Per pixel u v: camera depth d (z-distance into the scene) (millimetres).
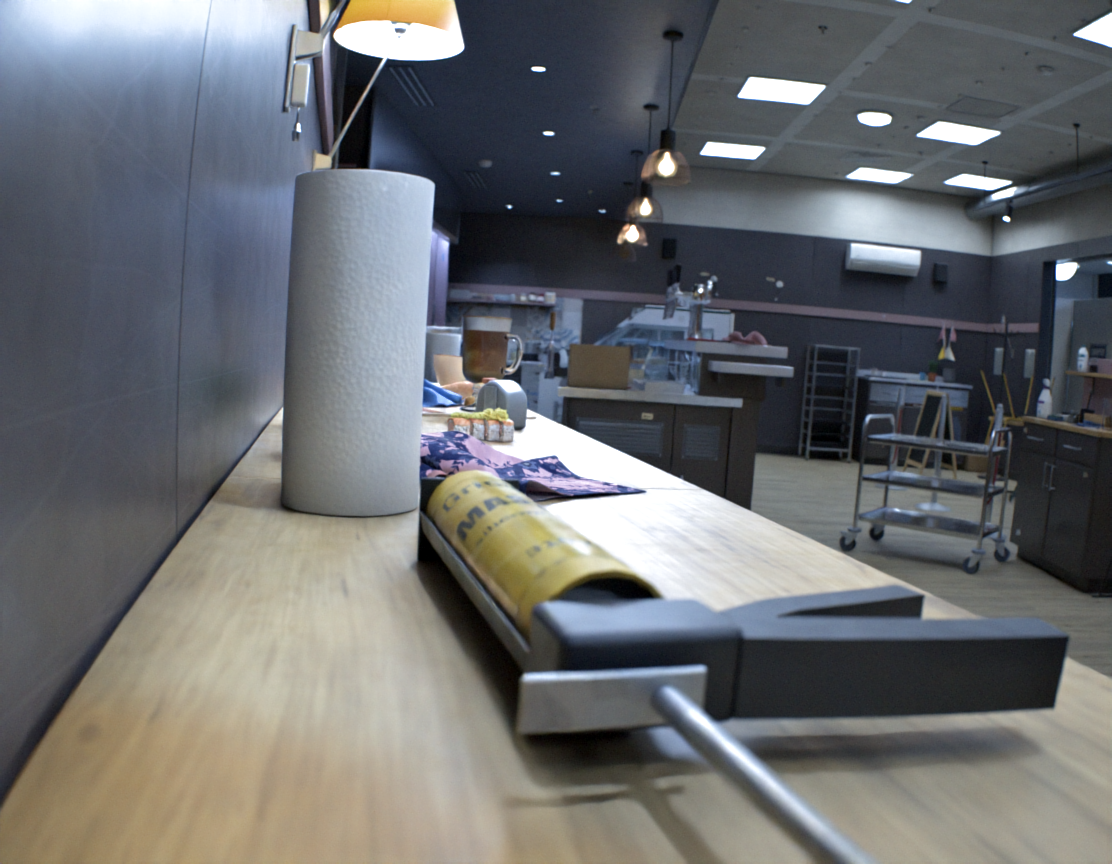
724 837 227
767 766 271
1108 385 5246
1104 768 259
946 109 6890
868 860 160
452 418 1090
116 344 353
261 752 258
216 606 394
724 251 10703
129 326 374
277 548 508
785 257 10684
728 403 3988
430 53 2010
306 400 600
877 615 340
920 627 283
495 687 327
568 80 4879
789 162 9862
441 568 491
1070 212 8514
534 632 280
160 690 295
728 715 272
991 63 5547
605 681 247
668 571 513
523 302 10653
